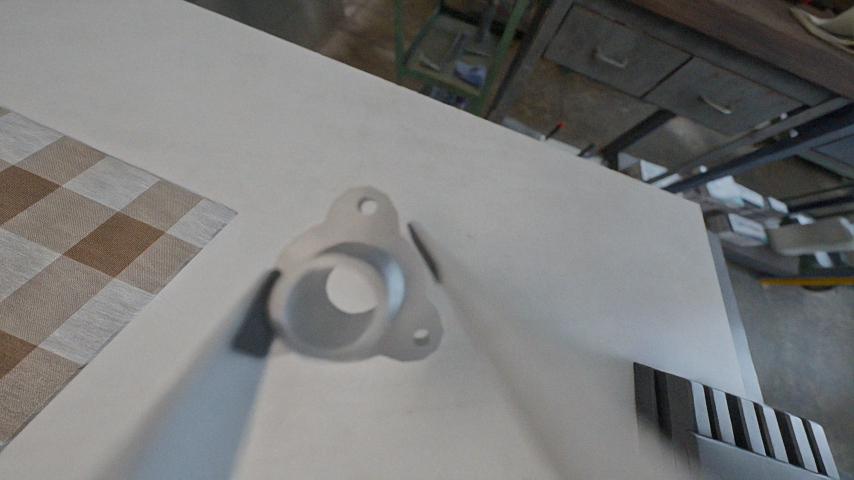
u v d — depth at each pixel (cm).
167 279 14.6
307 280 6.2
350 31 149.4
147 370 13.0
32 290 13.1
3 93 17.3
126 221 15.4
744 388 20.1
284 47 25.1
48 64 18.9
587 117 164.9
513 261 20.4
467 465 14.2
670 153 168.1
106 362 12.8
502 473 14.4
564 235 22.7
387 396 14.7
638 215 25.9
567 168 26.6
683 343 20.6
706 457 12.9
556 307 19.5
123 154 17.3
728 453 13.2
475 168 23.8
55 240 14.2
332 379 14.5
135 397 12.5
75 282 13.6
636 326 20.3
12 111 17.0
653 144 168.2
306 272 5.4
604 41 53.8
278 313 5.2
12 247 13.7
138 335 13.5
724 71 52.1
